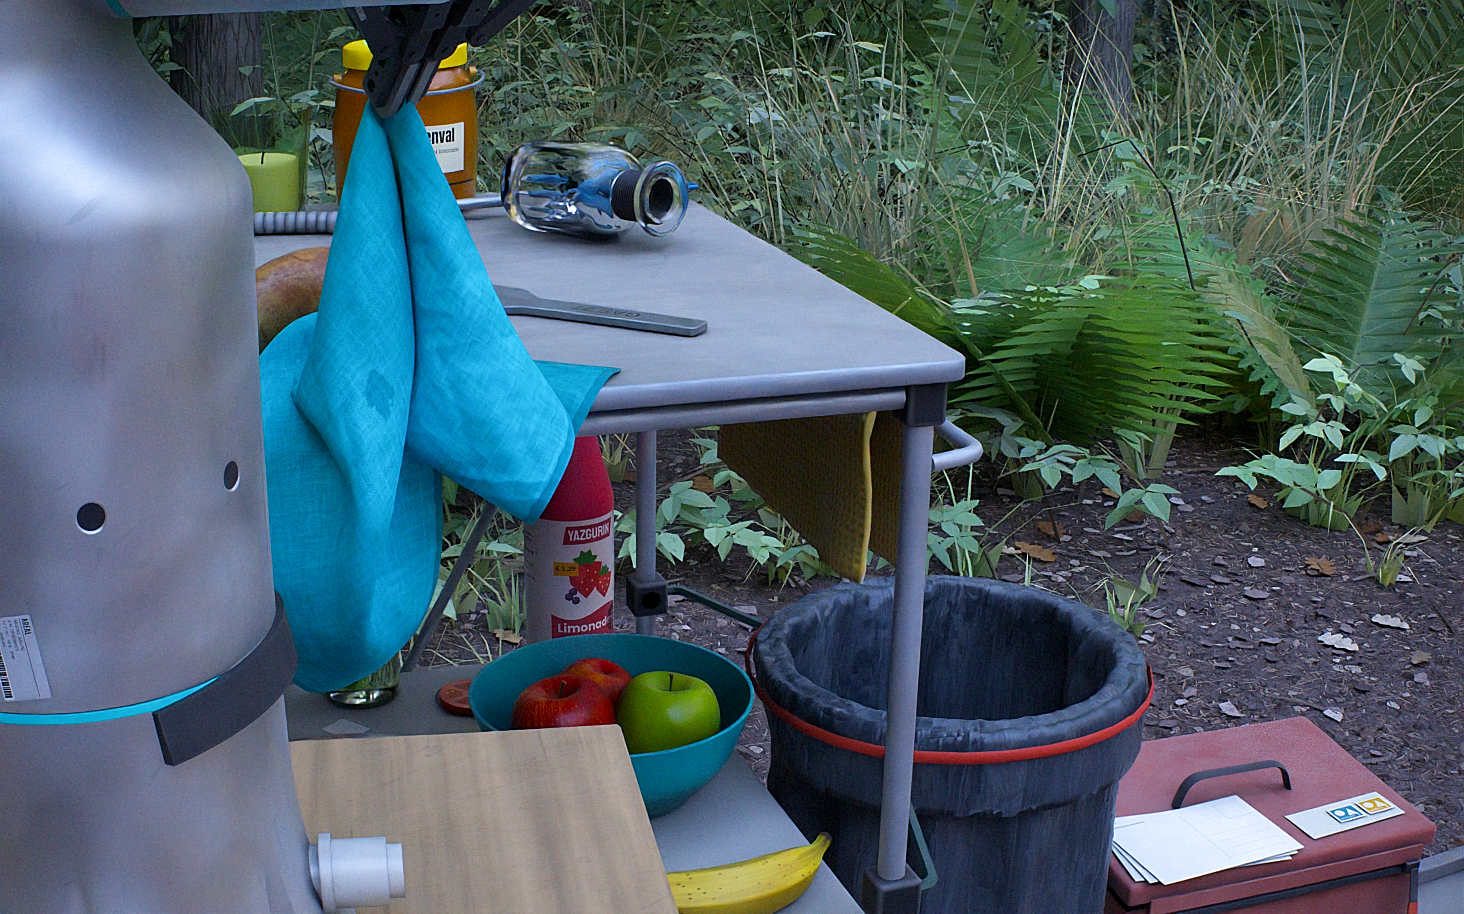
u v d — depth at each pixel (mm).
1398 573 2877
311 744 735
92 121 455
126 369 466
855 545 1180
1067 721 1272
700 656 1370
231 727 514
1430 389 3191
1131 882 1479
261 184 1275
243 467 513
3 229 440
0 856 499
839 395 990
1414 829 1553
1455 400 3243
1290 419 3440
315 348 839
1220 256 3769
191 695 504
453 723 1407
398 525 905
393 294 846
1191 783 1589
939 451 3355
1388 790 1623
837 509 1194
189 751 504
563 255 1214
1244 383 3523
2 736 486
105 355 461
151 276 465
